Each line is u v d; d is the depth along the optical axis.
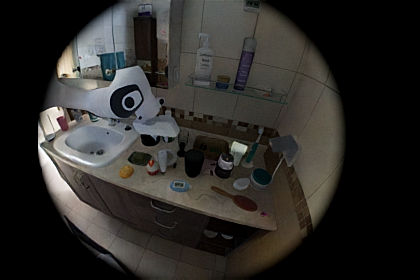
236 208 0.582
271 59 0.604
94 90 0.385
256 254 0.602
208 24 0.591
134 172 0.691
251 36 0.574
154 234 1.061
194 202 0.591
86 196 1.033
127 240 1.085
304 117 0.528
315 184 0.383
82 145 0.943
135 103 0.384
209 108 0.830
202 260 1.022
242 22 0.551
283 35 0.531
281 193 0.574
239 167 0.789
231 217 0.548
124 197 0.771
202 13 0.570
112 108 0.344
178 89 0.814
